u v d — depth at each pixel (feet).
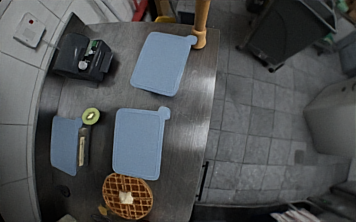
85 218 1.139
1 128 0.585
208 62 1.317
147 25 1.398
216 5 4.722
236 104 4.207
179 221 1.130
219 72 4.349
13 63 0.648
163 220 1.136
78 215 1.143
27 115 0.906
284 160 3.908
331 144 3.002
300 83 4.224
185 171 1.198
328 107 2.826
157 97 1.289
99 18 1.732
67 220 1.030
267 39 3.124
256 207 3.151
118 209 1.105
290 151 3.939
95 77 1.183
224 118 4.167
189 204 1.154
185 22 3.346
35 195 0.890
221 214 3.177
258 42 3.466
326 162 3.759
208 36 1.355
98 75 1.221
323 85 4.180
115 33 1.402
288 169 3.855
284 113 4.114
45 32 0.918
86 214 1.147
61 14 1.031
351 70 3.683
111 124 1.272
